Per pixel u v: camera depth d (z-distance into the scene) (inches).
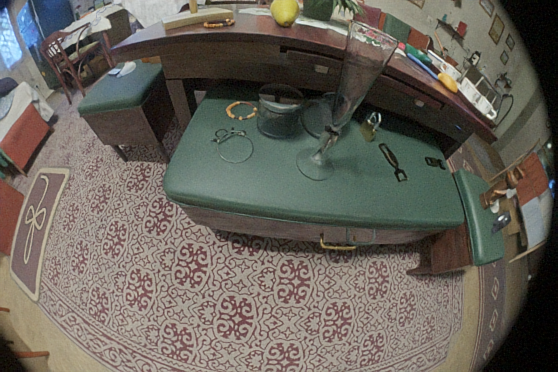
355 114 16.38
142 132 23.06
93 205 26.02
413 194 11.53
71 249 20.71
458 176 14.43
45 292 14.15
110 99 17.48
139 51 11.04
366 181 11.99
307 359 15.61
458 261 11.37
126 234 24.10
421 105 11.92
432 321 15.15
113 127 21.87
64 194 26.35
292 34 10.07
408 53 14.11
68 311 14.21
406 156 13.66
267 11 16.64
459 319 12.83
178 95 16.66
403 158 13.48
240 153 12.78
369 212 10.88
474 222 10.36
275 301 20.63
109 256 21.68
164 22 10.88
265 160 12.55
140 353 14.12
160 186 29.21
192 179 11.67
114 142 24.94
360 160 12.95
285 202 11.15
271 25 11.44
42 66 40.13
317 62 10.88
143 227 25.08
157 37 10.11
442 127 13.07
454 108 9.47
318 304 20.25
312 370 14.47
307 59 10.85
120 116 20.11
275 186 11.62
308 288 21.59
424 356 11.18
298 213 11.06
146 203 27.32
